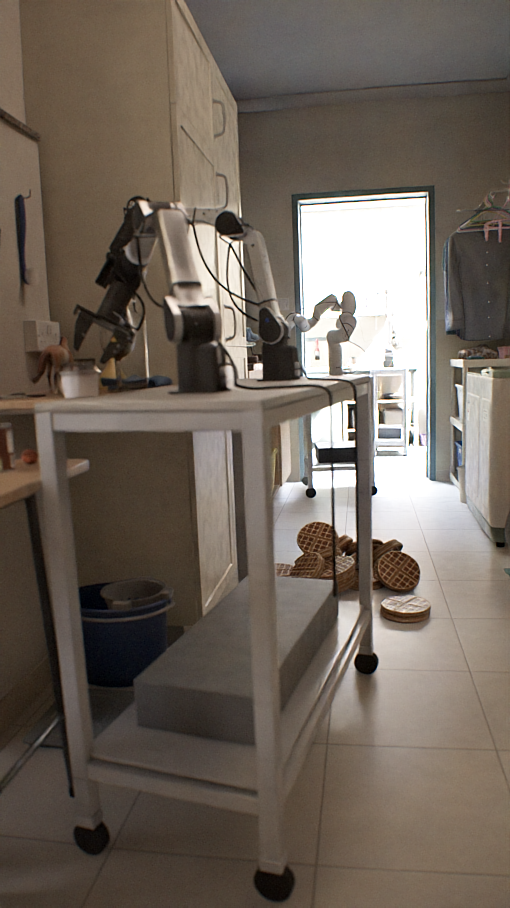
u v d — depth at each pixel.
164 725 1.267
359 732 1.620
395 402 6.853
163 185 1.910
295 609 1.603
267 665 1.026
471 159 4.356
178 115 1.891
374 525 3.588
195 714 1.238
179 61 1.934
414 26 3.476
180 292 1.196
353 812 1.328
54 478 1.104
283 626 1.504
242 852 1.228
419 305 6.658
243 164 4.588
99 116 1.904
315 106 4.451
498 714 1.667
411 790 1.388
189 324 1.171
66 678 1.168
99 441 2.069
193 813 1.344
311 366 6.925
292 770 1.154
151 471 2.059
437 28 3.501
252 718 1.197
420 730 1.615
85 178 1.941
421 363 6.749
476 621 2.258
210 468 2.288
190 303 1.195
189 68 2.053
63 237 1.980
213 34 3.505
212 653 1.379
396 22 3.429
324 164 4.506
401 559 2.621
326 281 6.759
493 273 4.152
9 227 1.750
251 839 1.262
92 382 1.485
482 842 1.221
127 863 1.207
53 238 1.985
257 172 4.583
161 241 1.240
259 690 1.038
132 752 1.201
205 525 2.202
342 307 4.535
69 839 1.274
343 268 6.712
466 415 3.680
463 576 2.717
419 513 3.811
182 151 1.964
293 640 1.427
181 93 1.956
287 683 1.358
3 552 1.709
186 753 1.193
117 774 1.168
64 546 1.125
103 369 2.029
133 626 1.861
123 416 1.042
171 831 1.292
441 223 4.454
